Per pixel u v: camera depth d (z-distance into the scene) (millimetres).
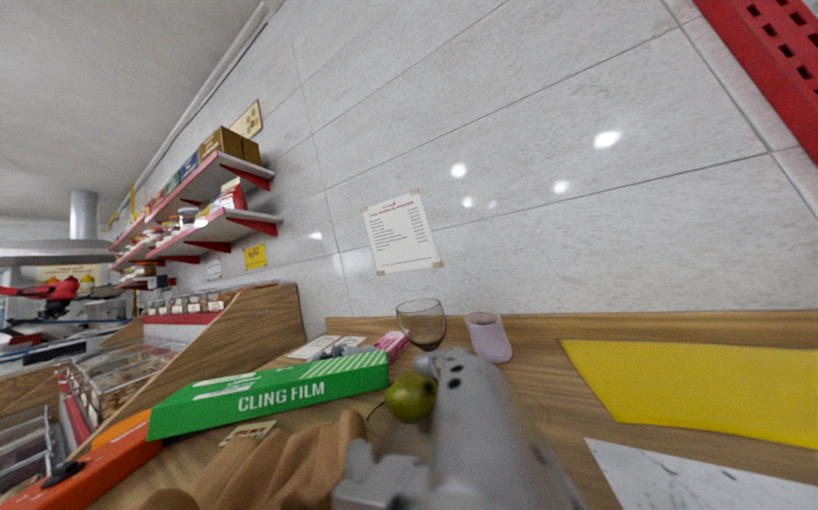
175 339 691
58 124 1262
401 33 517
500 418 65
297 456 169
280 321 605
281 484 157
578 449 156
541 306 355
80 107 1181
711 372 207
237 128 946
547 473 56
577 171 336
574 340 312
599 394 202
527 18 379
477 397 74
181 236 743
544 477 53
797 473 122
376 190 541
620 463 141
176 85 1147
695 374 208
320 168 655
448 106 450
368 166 557
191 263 1092
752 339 240
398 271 498
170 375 384
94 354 785
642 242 297
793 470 124
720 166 265
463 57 437
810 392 169
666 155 288
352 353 320
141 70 1045
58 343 940
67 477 179
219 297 581
